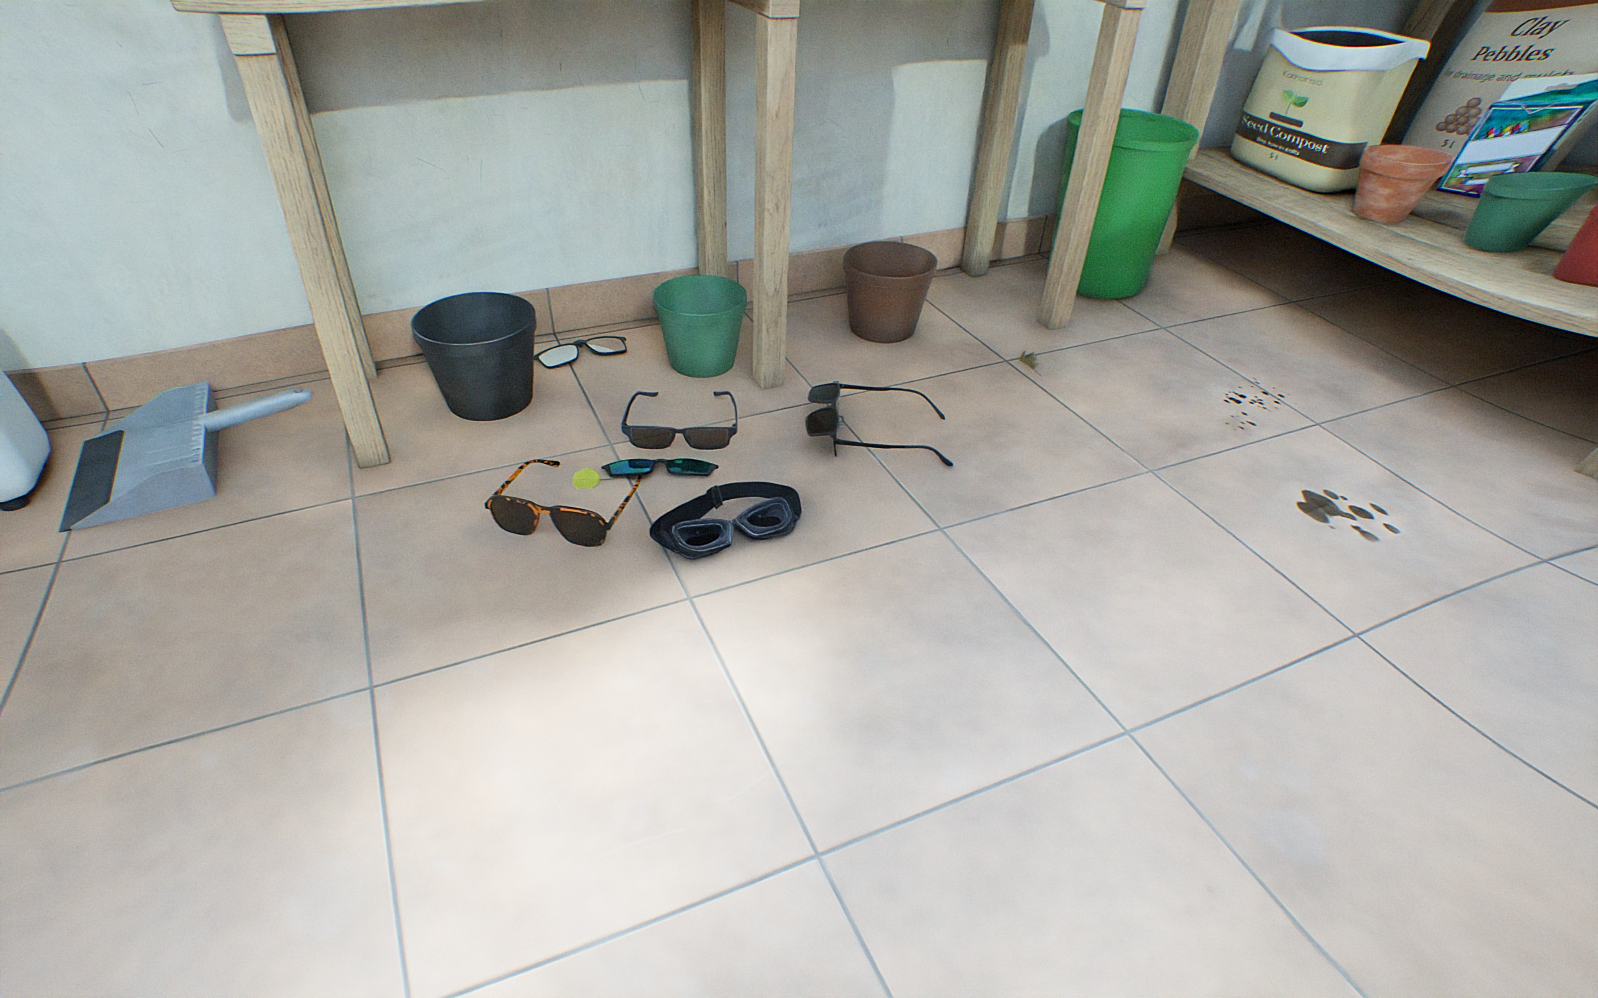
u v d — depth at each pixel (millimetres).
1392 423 1178
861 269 1354
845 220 1419
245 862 643
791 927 619
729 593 884
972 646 835
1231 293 1499
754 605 871
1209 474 1070
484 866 649
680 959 600
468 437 1096
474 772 713
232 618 841
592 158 1204
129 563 898
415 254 1183
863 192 1403
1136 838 680
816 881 647
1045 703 783
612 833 673
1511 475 1086
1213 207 1725
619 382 1213
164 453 1048
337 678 786
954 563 929
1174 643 845
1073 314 1415
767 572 910
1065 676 809
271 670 791
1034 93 1423
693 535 948
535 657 812
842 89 1290
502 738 740
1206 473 1072
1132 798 708
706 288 1257
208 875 633
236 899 620
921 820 688
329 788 697
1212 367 1286
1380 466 1095
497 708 765
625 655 815
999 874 654
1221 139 1641
